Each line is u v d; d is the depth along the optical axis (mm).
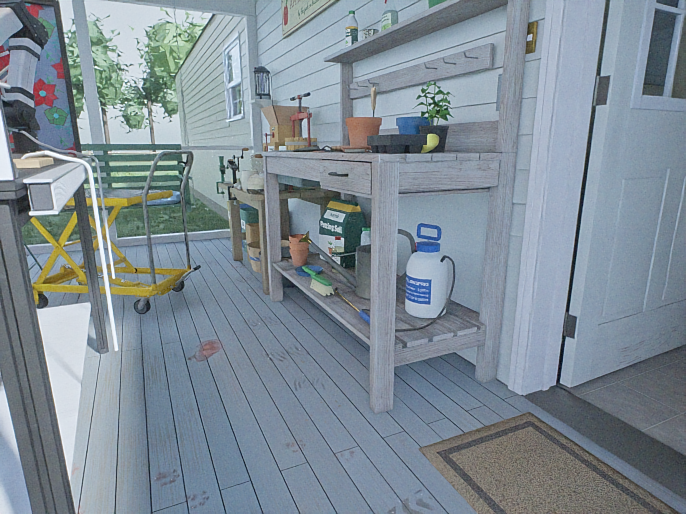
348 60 2399
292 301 2593
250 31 4112
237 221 3451
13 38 1304
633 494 1139
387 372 1471
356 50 2152
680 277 1826
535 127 1409
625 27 1330
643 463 1250
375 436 1380
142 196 2231
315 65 2989
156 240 4178
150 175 2197
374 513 1091
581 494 1139
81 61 3610
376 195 1315
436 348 1549
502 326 1676
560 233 1485
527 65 1441
